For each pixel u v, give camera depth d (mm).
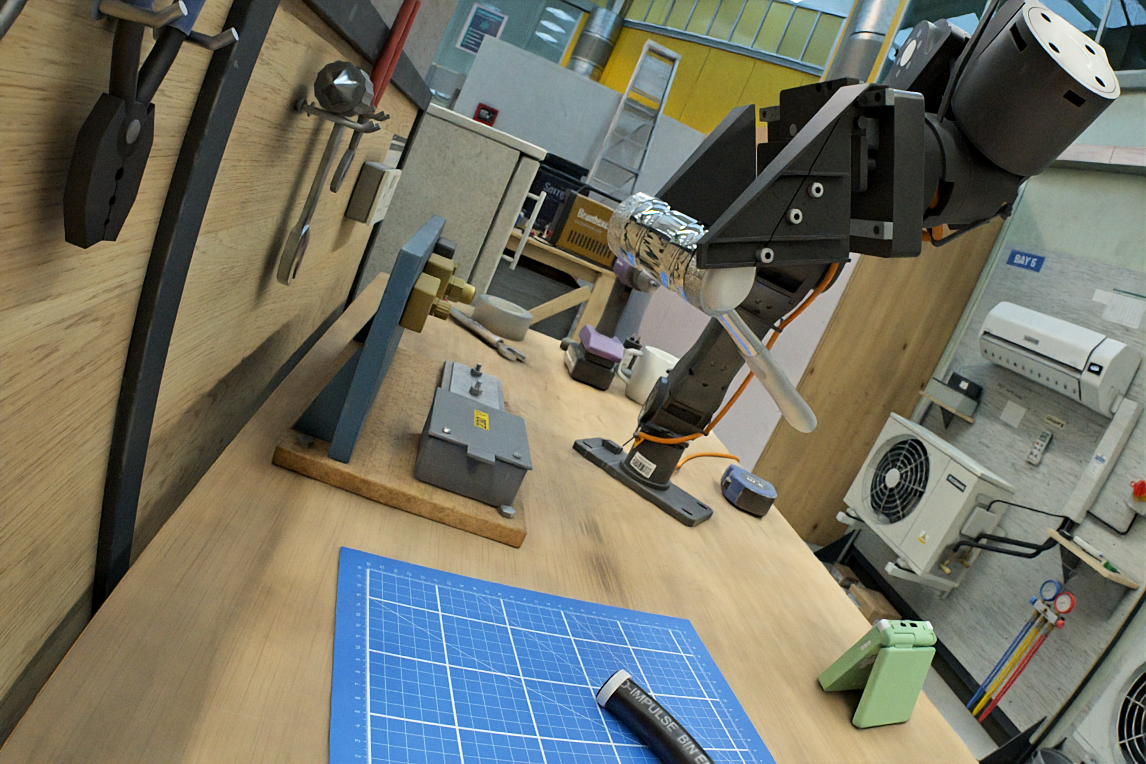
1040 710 2057
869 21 5214
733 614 598
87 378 308
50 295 245
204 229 409
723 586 647
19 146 186
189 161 326
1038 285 2825
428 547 502
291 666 329
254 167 460
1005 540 2397
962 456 2677
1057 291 2697
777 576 724
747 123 320
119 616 299
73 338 279
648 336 5939
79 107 213
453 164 1469
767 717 458
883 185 258
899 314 3353
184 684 283
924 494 2712
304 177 620
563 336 3474
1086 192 2714
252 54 337
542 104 6191
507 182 1496
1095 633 1971
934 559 2545
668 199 320
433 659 382
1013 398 2791
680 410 757
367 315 1018
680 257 266
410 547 491
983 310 3158
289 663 331
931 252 3265
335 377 533
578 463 808
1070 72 219
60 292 253
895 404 3520
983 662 2418
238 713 284
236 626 337
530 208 4815
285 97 460
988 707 2106
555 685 405
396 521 517
